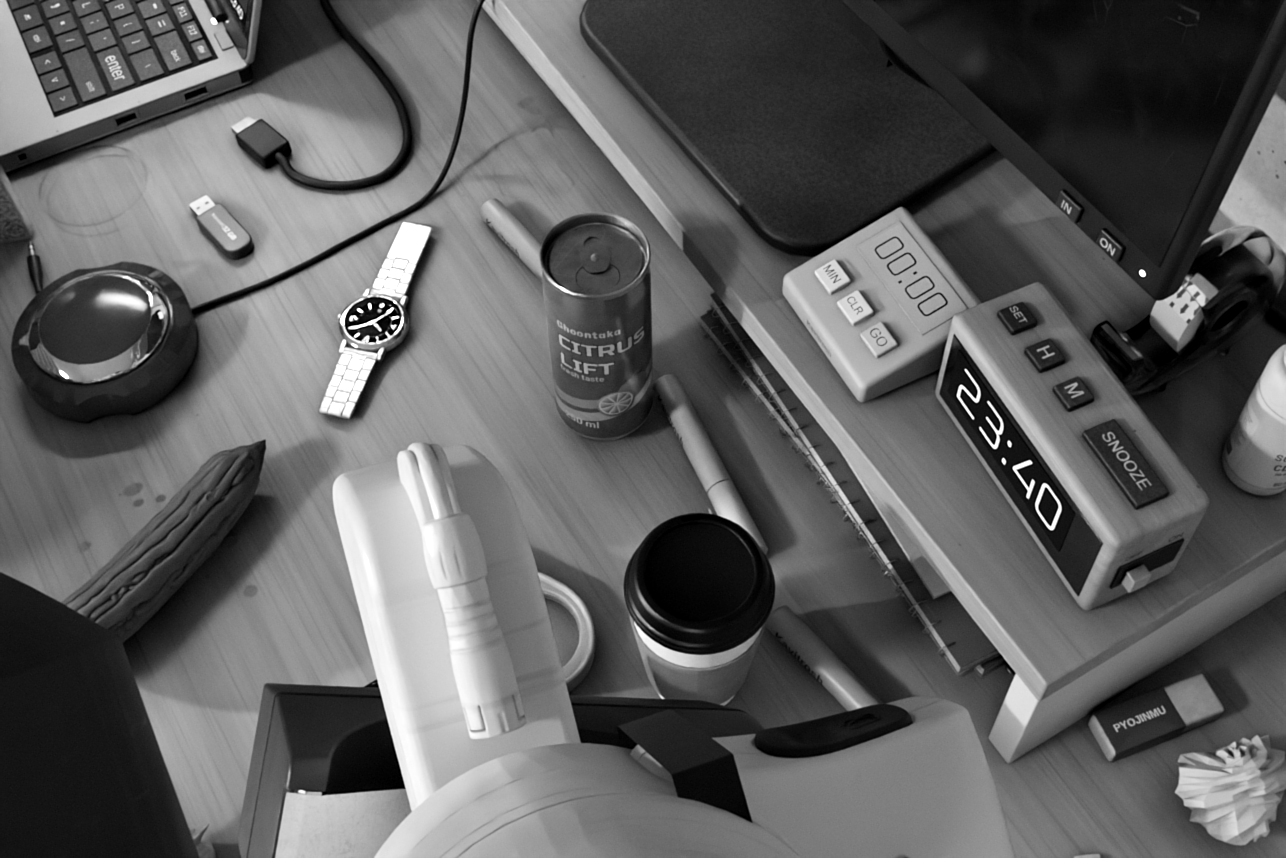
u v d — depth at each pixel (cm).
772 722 75.6
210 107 98.8
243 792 73.6
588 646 76.6
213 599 79.3
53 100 96.7
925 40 68.1
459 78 100.1
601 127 83.2
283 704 40.5
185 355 86.2
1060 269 77.6
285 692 41.5
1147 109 58.3
